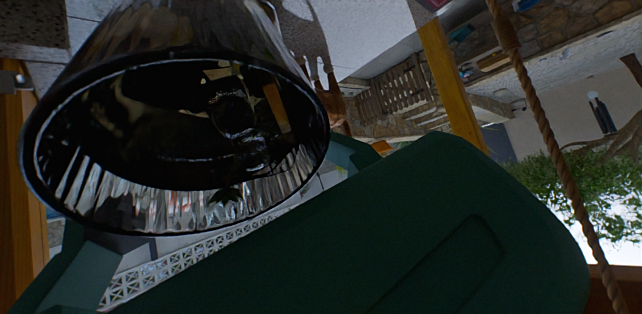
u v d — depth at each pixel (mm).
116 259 84
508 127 6866
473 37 2698
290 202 9851
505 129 6918
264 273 65
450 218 83
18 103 227
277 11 357
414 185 91
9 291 191
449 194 90
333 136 116
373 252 72
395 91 3310
